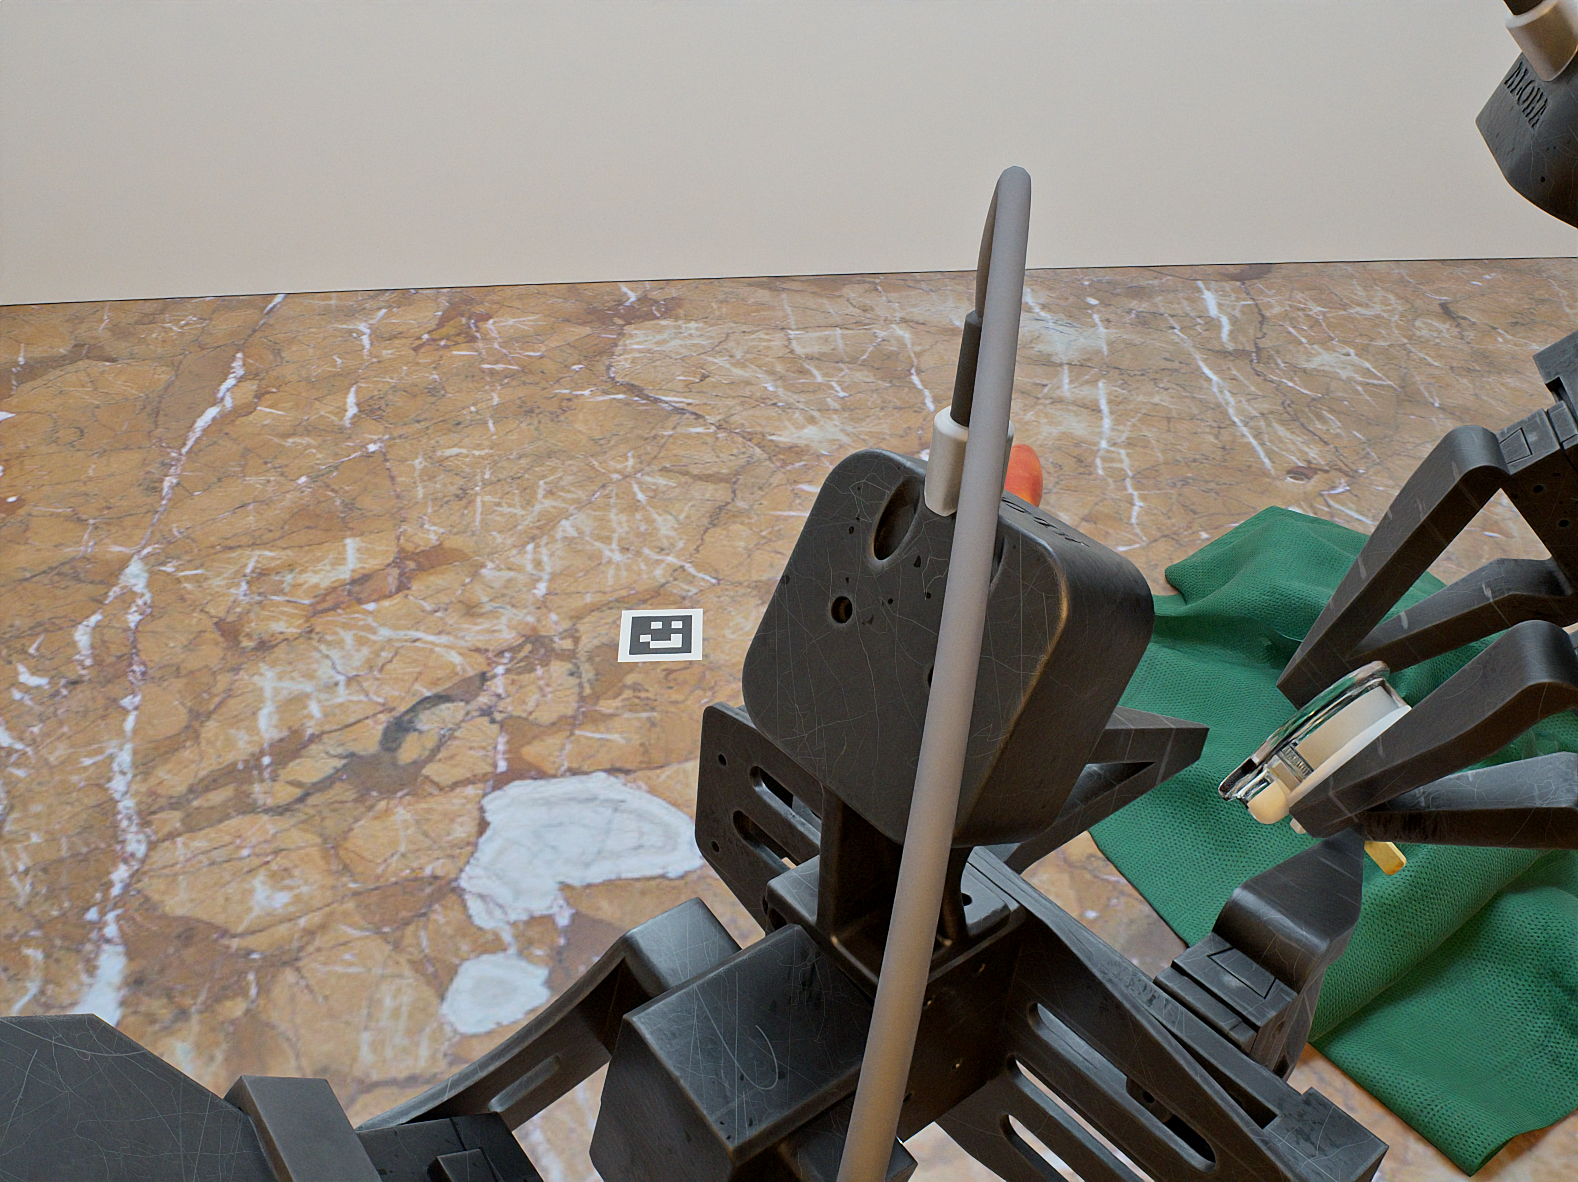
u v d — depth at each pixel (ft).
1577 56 0.796
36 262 3.250
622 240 3.324
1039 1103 0.845
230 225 3.234
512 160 3.193
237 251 3.271
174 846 1.960
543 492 2.665
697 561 2.491
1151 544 2.530
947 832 0.415
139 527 2.576
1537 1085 1.646
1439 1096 1.603
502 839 1.973
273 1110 0.619
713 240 3.339
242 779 2.065
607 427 2.851
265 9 2.962
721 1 3.021
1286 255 3.460
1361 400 2.939
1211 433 2.832
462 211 3.255
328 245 3.279
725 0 3.020
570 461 2.750
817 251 3.374
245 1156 0.594
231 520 2.594
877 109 3.182
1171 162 3.301
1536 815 0.982
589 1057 0.807
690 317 3.235
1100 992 0.774
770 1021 0.720
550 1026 0.750
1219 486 2.680
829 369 3.040
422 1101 0.724
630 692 2.217
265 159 3.150
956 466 0.641
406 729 2.150
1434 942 1.736
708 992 0.725
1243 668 2.152
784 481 2.693
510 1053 0.744
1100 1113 0.804
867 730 0.673
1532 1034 1.696
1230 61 3.169
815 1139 0.693
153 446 2.800
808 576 0.705
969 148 3.250
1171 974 0.844
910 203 3.319
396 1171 0.663
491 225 3.279
